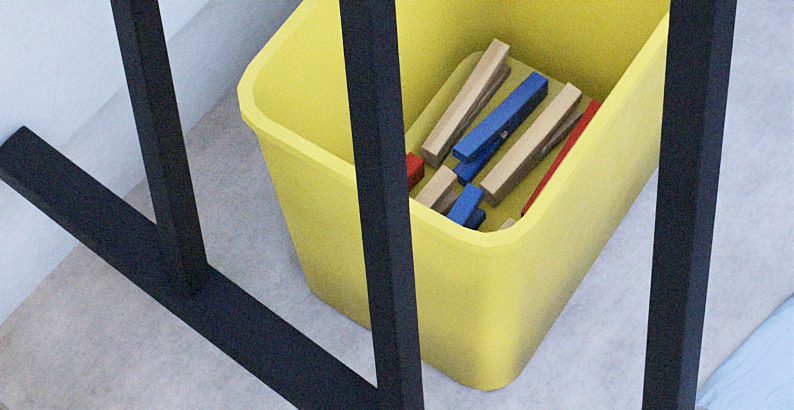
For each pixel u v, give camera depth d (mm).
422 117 1007
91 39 899
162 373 919
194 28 981
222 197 982
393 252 680
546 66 1021
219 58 1008
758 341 935
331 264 903
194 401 910
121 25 705
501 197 977
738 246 971
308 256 912
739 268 963
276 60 866
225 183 988
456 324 871
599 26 982
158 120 738
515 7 1008
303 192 866
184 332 933
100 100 921
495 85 1017
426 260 843
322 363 801
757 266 964
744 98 1029
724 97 525
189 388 914
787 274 961
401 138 647
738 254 968
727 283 957
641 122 918
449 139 989
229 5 998
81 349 925
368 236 679
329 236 883
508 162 978
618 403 915
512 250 808
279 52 866
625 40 978
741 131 1015
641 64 864
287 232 970
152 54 716
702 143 526
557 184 822
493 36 1028
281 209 979
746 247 971
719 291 955
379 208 661
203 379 917
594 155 864
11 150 864
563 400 915
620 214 963
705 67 504
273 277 954
